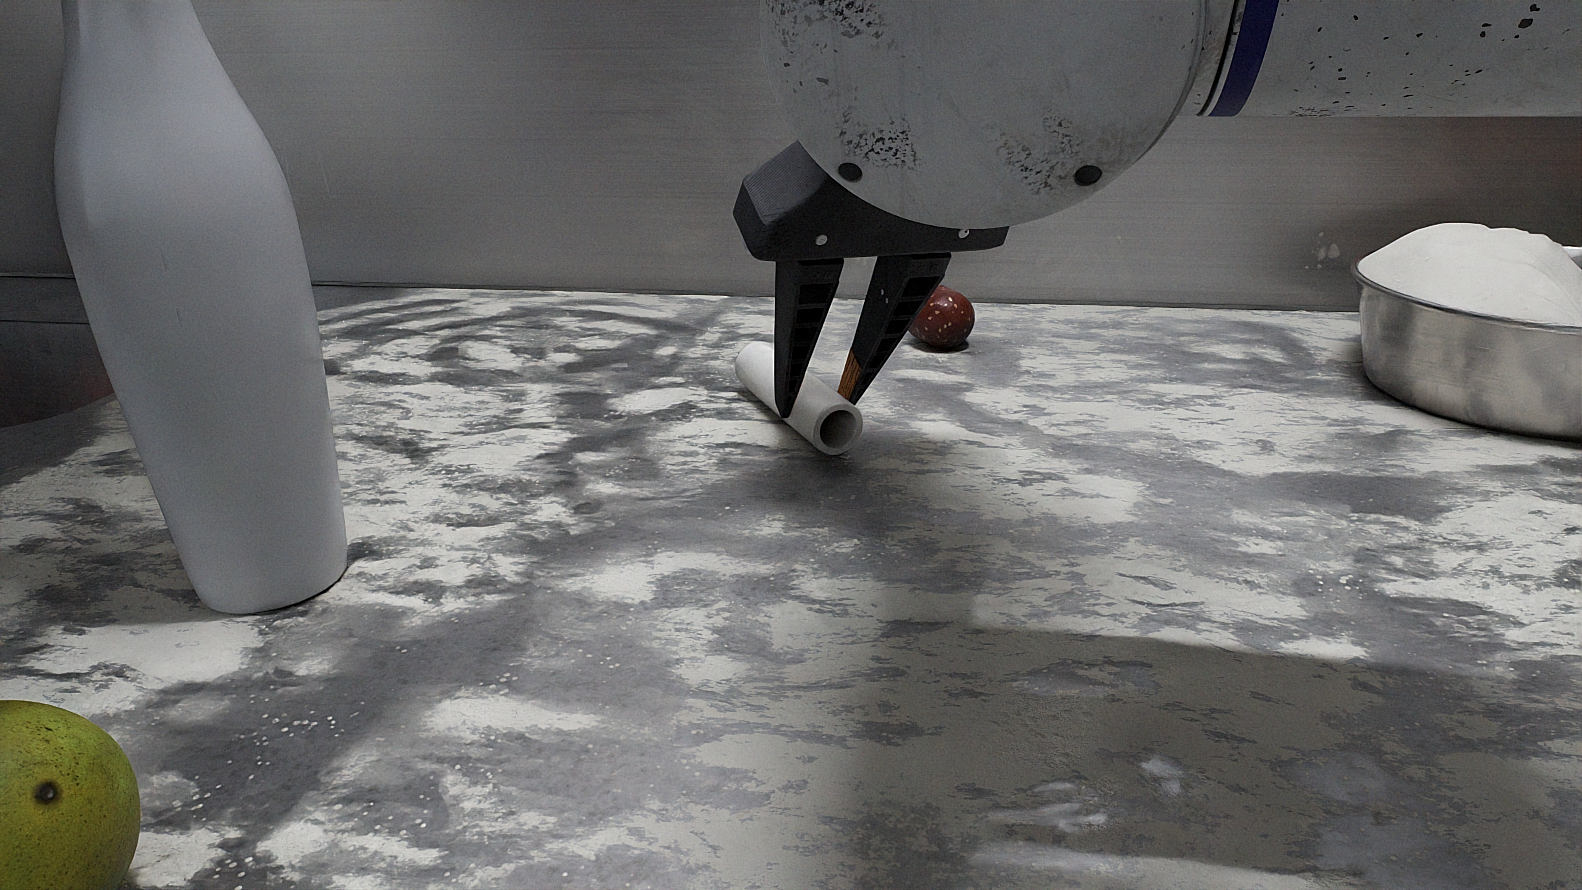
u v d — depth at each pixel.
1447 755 0.344
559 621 0.430
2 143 0.971
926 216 0.258
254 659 0.409
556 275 0.928
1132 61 0.219
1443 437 0.589
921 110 0.237
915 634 0.415
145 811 0.332
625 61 0.843
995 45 0.222
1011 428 0.614
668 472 0.565
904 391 0.675
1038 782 0.335
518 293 0.928
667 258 0.904
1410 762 0.342
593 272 0.921
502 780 0.342
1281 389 0.665
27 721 0.273
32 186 0.983
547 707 0.377
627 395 0.677
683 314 0.854
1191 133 0.792
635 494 0.540
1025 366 0.715
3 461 0.597
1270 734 0.355
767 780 0.339
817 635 0.417
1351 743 0.351
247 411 0.402
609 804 0.331
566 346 0.780
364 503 0.537
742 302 0.885
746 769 0.345
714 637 0.416
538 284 0.934
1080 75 0.223
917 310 0.542
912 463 0.569
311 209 0.943
